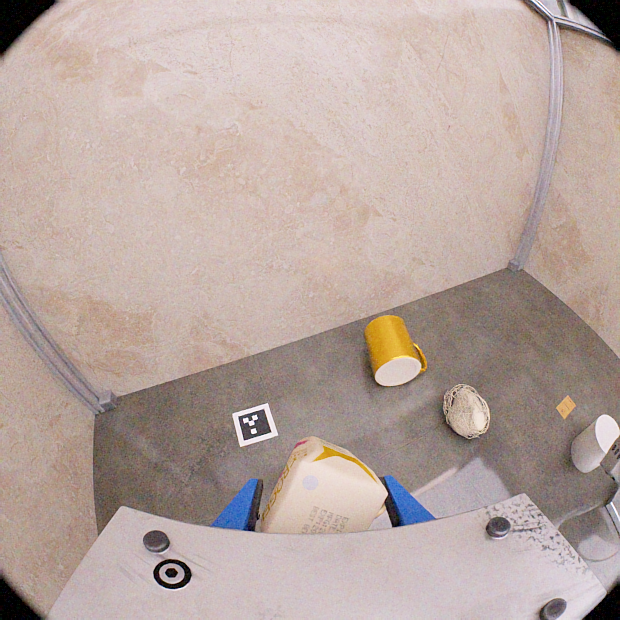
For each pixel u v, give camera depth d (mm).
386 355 421
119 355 407
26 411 233
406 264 538
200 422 426
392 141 359
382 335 449
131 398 458
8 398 202
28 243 232
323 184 370
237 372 502
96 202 258
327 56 248
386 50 256
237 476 359
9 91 89
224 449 391
